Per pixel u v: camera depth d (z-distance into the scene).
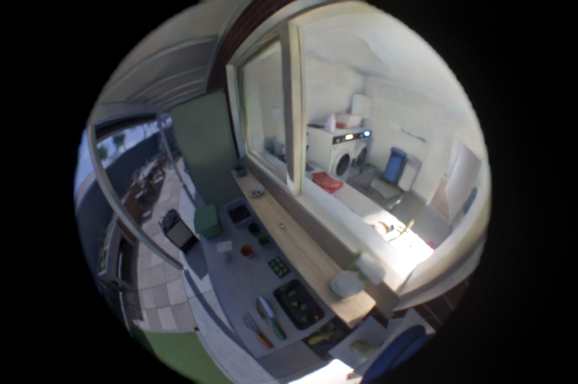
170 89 1.263
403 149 2.251
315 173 1.313
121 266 0.861
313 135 1.842
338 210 0.648
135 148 2.875
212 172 1.151
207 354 0.415
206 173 1.119
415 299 0.148
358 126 2.079
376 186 2.653
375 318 0.296
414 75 0.620
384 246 0.450
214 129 0.948
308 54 1.270
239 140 1.094
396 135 2.271
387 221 0.881
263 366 0.429
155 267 1.251
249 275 0.713
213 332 0.740
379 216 0.935
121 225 1.154
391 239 0.746
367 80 2.084
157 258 1.396
